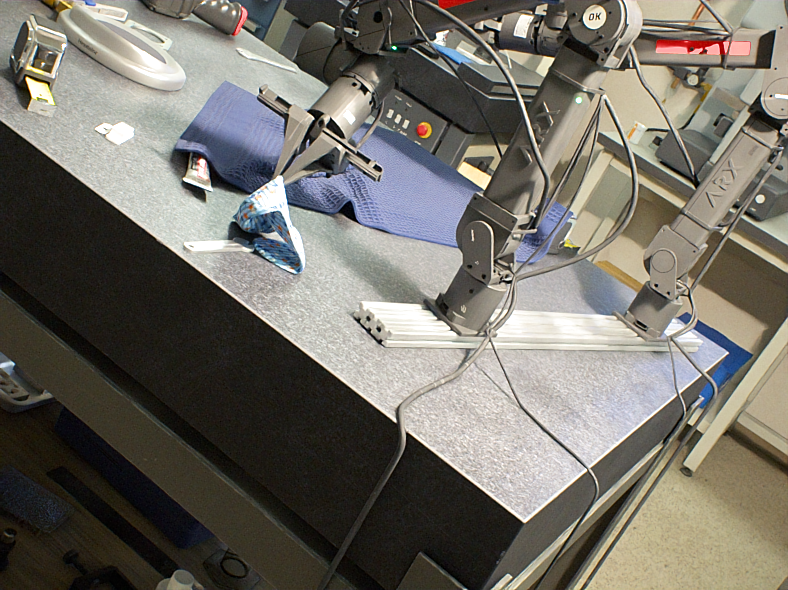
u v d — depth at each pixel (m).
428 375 1.200
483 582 1.054
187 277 1.167
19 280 1.272
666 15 4.471
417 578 1.075
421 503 1.073
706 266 1.616
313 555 1.135
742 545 3.657
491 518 1.042
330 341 1.158
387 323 1.215
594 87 1.220
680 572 3.289
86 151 1.288
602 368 1.481
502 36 1.653
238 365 1.151
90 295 1.229
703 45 1.531
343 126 1.284
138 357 1.209
